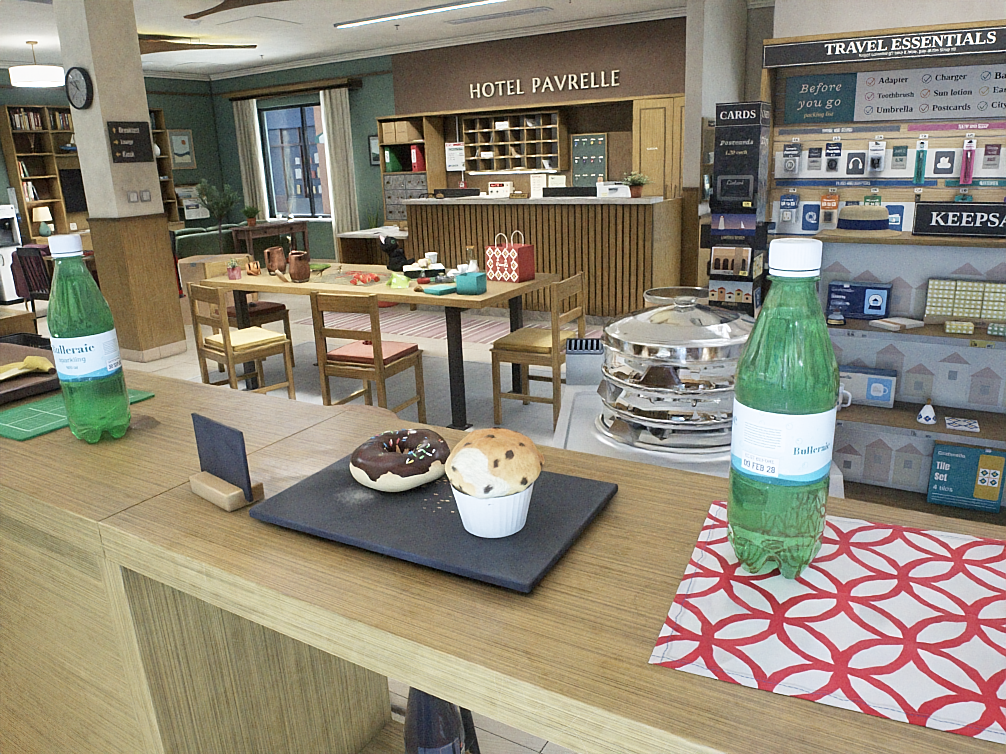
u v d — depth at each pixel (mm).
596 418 2065
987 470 2563
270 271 4822
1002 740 347
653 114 7507
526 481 518
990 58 3783
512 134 8638
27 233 8983
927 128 4019
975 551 513
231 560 546
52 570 734
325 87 9860
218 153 11525
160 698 666
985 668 396
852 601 464
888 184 4195
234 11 6787
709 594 479
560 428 2017
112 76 5266
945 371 2614
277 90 10190
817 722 367
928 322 2535
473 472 515
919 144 3977
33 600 782
